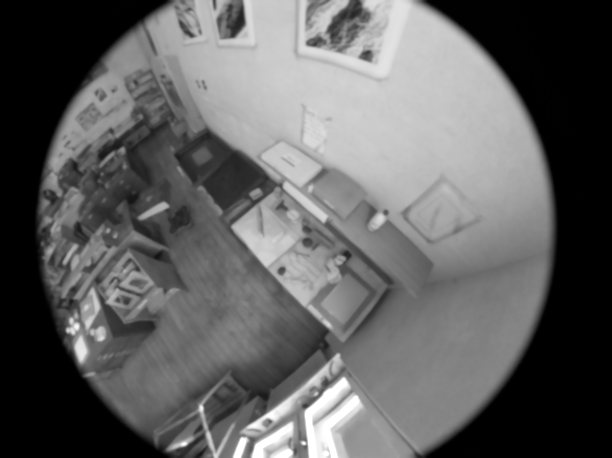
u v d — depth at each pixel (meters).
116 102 2.497
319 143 0.975
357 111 0.635
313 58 0.545
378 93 0.501
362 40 0.363
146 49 1.766
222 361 1.824
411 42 0.270
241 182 1.830
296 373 1.621
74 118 1.681
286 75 0.724
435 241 0.760
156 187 1.907
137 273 1.424
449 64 0.243
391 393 0.508
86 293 1.216
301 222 1.686
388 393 0.521
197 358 1.805
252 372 1.788
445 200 0.581
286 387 1.432
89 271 1.264
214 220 2.673
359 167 0.881
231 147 2.235
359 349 1.097
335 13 0.319
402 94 0.437
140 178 2.624
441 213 0.636
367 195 0.987
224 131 1.987
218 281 2.284
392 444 0.307
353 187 0.937
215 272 2.334
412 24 0.219
